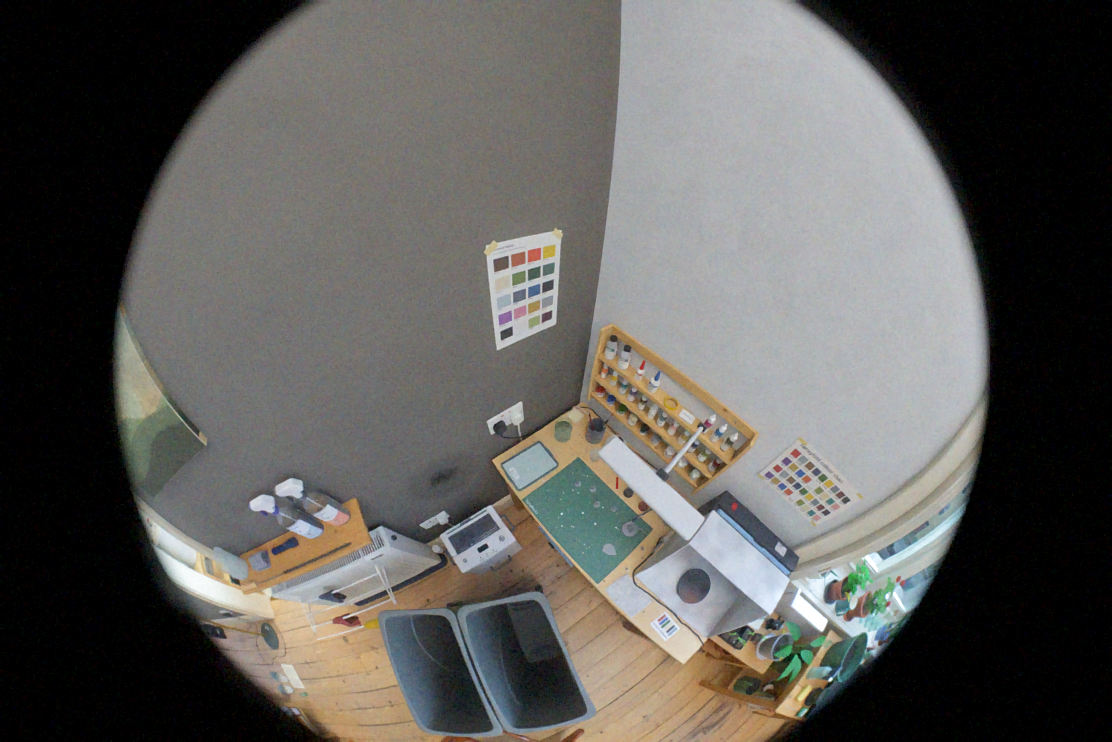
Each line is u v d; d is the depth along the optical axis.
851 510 0.313
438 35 0.164
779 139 0.238
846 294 0.273
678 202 0.494
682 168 0.438
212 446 0.228
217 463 0.243
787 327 0.413
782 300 0.402
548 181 0.503
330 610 0.787
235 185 0.120
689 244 0.528
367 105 0.202
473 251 0.505
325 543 0.504
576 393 1.208
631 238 0.652
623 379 0.894
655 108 0.387
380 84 0.187
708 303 0.559
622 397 0.922
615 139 0.515
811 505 0.436
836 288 0.288
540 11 0.185
